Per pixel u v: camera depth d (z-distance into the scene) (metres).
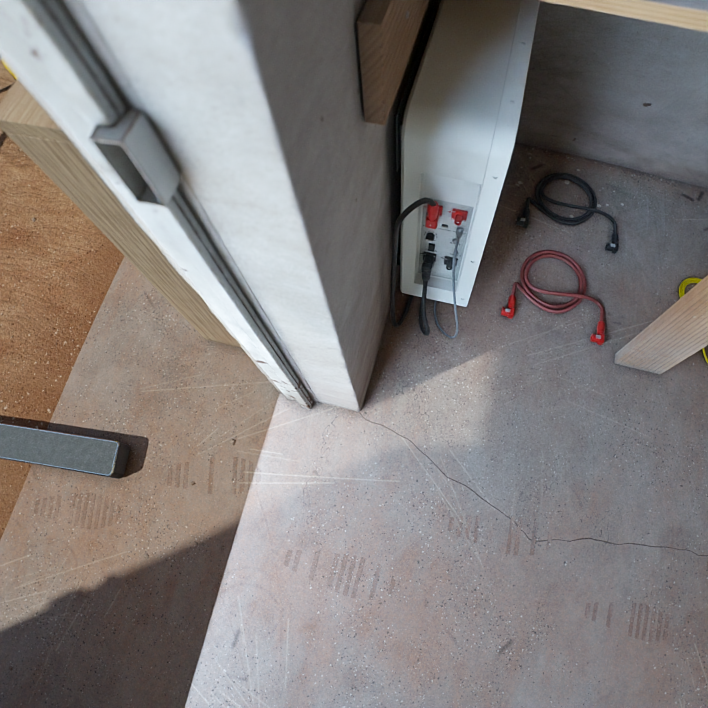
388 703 1.014
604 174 1.456
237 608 1.081
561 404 1.224
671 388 1.233
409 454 1.192
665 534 1.116
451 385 1.245
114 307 1.335
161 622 1.071
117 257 1.389
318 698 1.018
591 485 1.159
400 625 1.067
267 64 0.304
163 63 0.302
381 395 1.240
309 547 1.125
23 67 0.318
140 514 1.152
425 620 1.070
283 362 0.917
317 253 0.532
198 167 0.410
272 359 0.864
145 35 0.282
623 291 1.324
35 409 1.242
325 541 1.130
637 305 1.310
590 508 1.141
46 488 1.174
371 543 1.127
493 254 1.364
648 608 1.063
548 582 1.090
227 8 0.254
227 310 0.715
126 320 1.321
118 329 1.312
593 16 1.054
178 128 0.365
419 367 1.262
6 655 1.048
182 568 1.111
